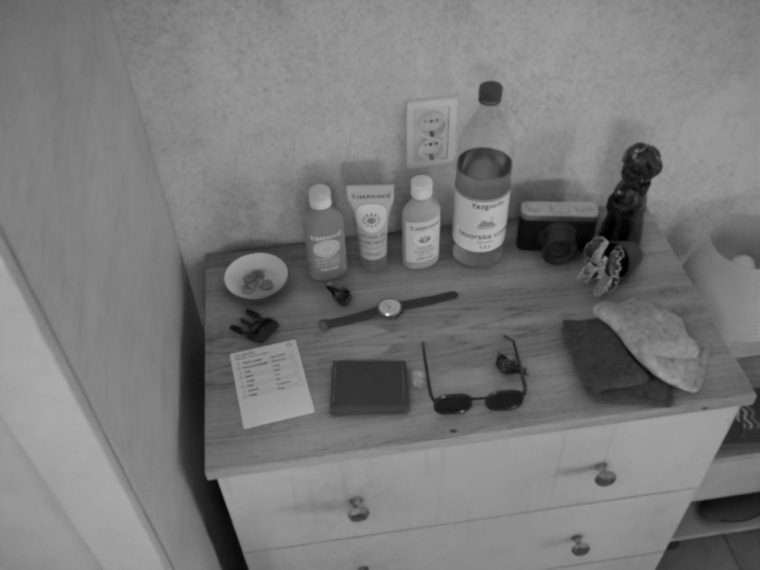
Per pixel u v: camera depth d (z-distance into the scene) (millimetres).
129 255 990
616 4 1156
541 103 1264
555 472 1245
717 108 1319
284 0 1084
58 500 832
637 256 1292
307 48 1140
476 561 1445
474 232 1282
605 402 1151
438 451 1153
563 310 1274
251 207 1338
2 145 610
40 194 684
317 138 1255
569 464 1232
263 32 1113
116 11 1064
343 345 1242
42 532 889
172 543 1024
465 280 1327
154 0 1060
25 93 679
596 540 1449
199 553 1200
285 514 1226
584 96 1266
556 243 1304
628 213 1299
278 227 1378
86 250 802
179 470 1130
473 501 1277
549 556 1473
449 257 1366
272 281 1332
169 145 1227
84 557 944
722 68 1262
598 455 1224
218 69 1145
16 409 714
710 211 1494
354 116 1234
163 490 1011
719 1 1175
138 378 954
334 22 1117
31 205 658
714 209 1491
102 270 854
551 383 1177
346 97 1208
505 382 1182
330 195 1226
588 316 1263
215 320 1288
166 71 1137
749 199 1485
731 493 1601
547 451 1194
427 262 1341
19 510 850
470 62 1193
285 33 1119
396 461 1157
